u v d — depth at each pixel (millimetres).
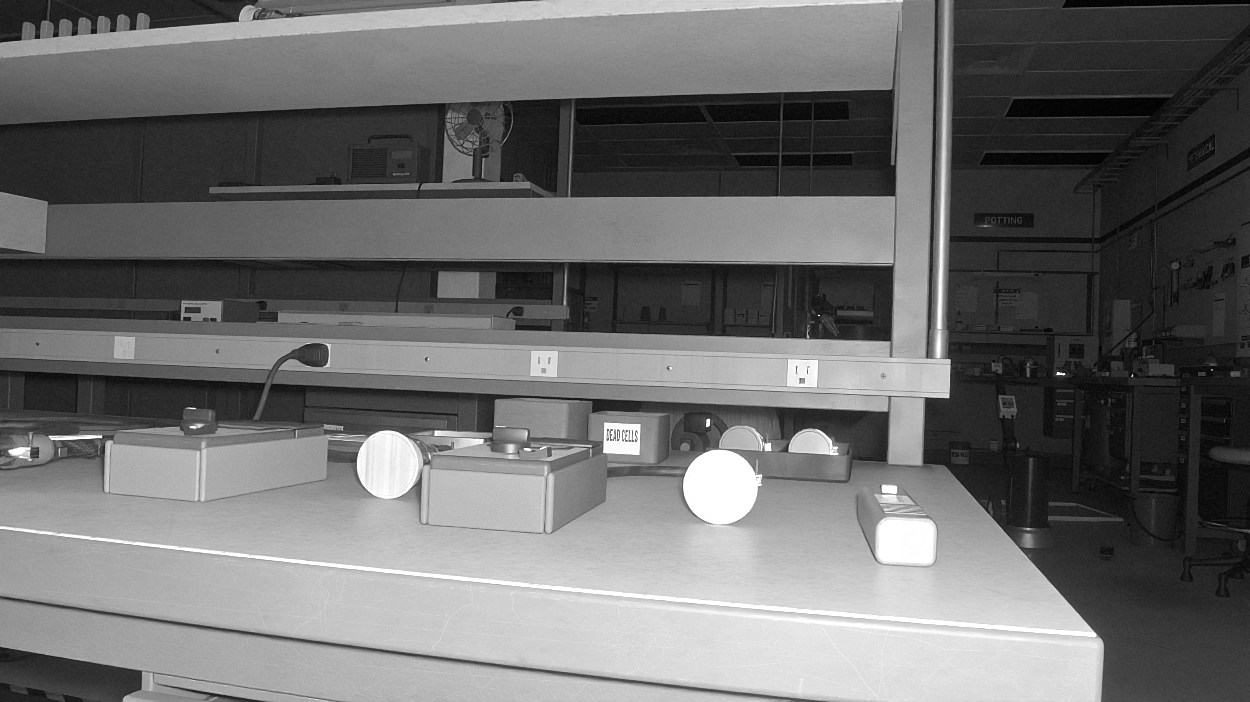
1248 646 3038
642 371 1099
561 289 2934
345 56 1076
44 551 487
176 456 617
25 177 3602
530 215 1156
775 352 1096
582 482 623
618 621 413
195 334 1242
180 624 518
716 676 402
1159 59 6264
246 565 458
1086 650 368
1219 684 2636
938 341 1027
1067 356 8989
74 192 3543
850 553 528
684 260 1110
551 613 420
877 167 10003
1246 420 4662
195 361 1241
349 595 444
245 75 1159
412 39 1012
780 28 941
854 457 6732
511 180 9267
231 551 466
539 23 953
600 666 415
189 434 624
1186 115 6673
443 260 1208
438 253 1183
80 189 3536
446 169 3117
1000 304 9791
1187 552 4567
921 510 513
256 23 1018
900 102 1080
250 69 1134
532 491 555
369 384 1216
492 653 426
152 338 1258
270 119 3345
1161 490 6074
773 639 397
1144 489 6099
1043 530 4823
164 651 520
